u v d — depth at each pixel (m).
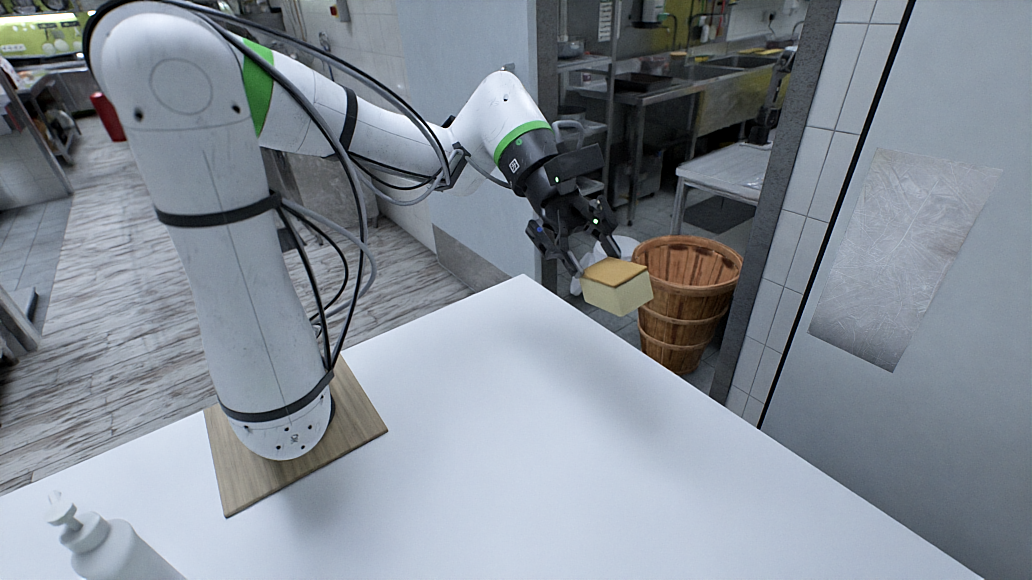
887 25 0.863
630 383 0.901
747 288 1.294
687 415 0.828
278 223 3.712
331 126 0.635
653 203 3.642
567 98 3.372
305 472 0.762
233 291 0.484
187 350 2.412
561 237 0.666
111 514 0.727
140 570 0.523
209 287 0.478
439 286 2.797
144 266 3.221
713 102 3.280
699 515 0.675
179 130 0.397
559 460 0.765
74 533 0.484
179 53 0.376
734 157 2.305
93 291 2.972
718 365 1.480
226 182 0.434
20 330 2.404
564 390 0.895
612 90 2.909
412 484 0.743
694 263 2.089
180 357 2.367
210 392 2.142
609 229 0.688
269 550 0.666
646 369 0.930
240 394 0.534
